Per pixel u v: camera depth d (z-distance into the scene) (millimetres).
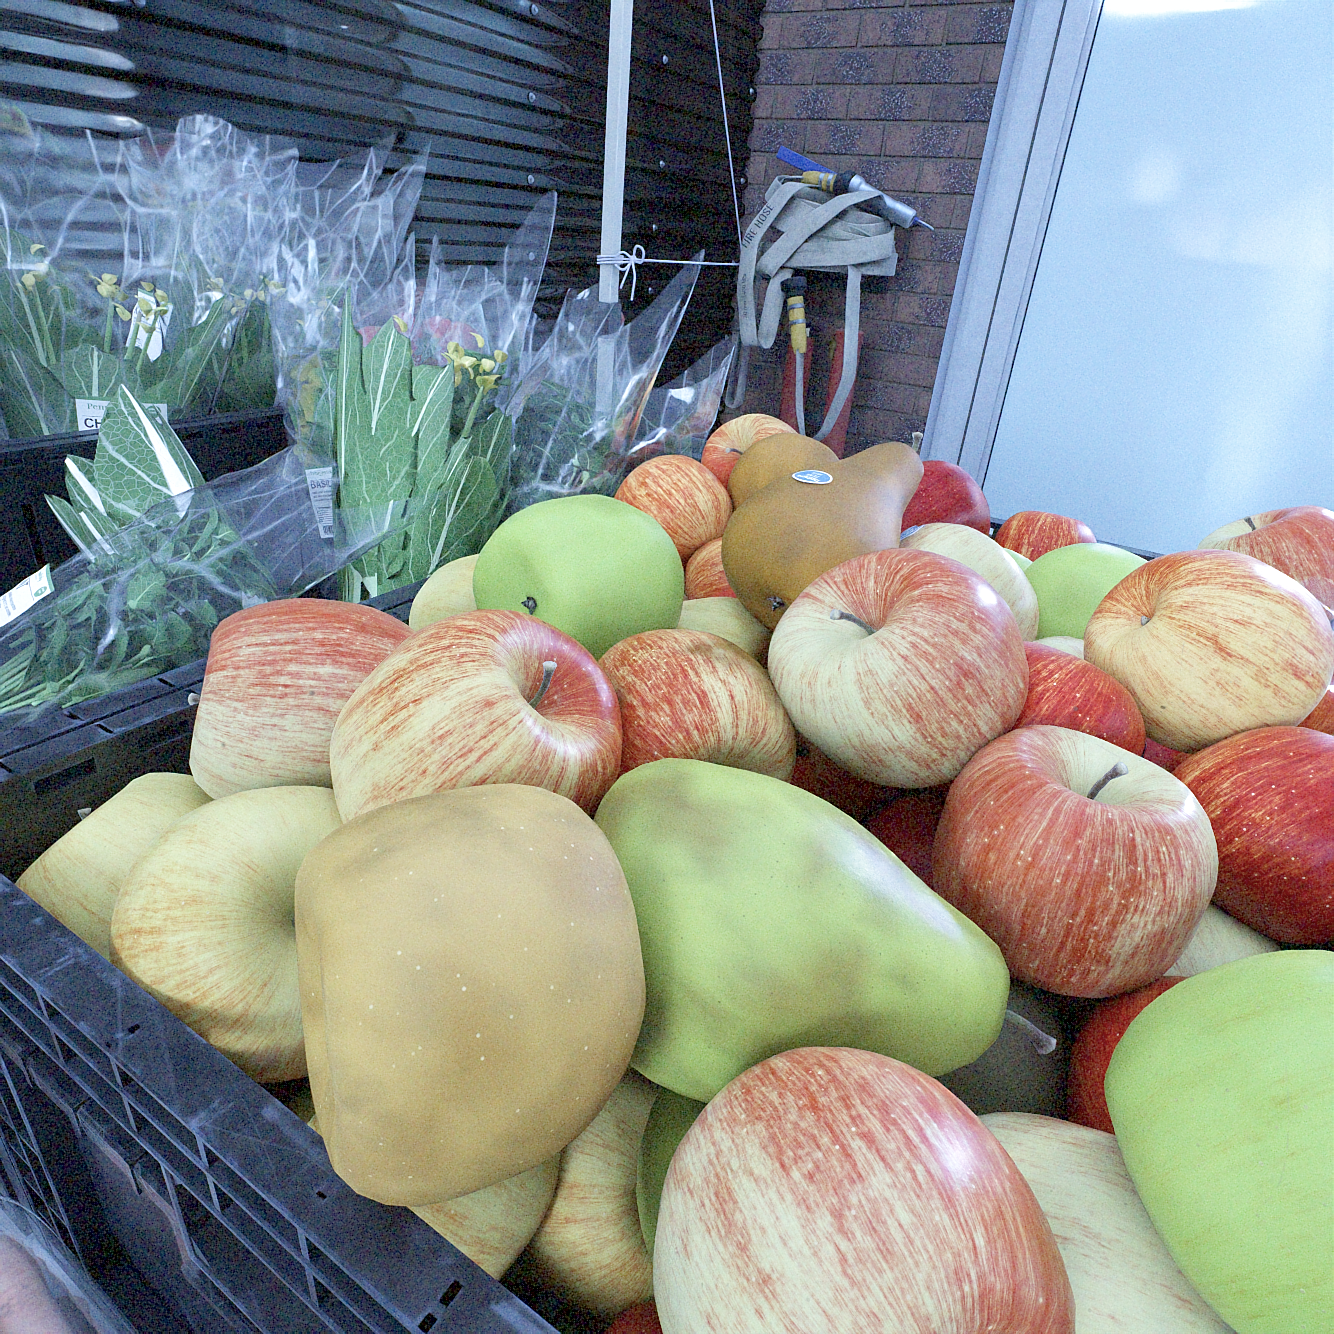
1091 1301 154
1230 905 252
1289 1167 134
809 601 271
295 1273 170
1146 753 354
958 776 245
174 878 200
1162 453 2434
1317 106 2023
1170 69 2138
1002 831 217
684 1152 151
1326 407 2207
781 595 318
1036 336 2497
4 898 216
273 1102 173
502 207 1900
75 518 547
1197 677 268
